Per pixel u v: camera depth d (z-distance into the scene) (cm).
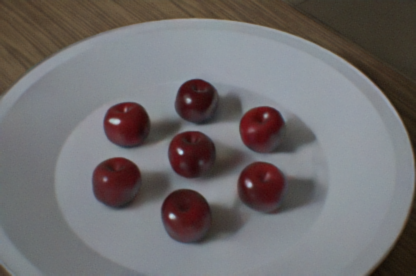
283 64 45.0
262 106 40.8
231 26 46.7
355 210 37.3
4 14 51.4
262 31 46.4
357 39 194.2
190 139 39.4
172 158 39.0
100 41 45.6
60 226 37.2
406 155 39.0
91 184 39.5
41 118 41.9
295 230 37.4
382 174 38.4
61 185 39.4
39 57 48.1
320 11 202.9
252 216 38.0
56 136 41.6
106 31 46.1
